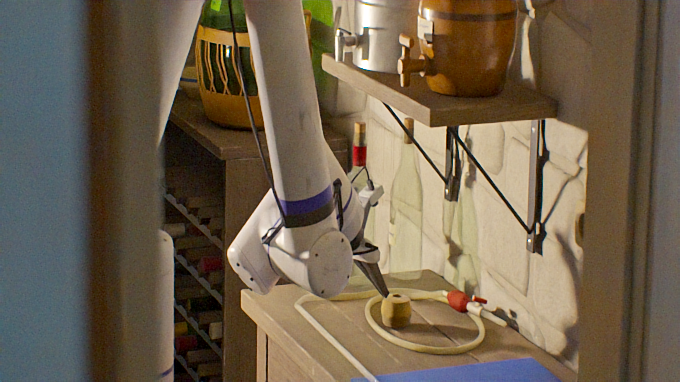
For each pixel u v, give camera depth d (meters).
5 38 0.480
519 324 3.377
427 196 3.744
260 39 2.898
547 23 3.213
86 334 0.509
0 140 0.484
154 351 0.954
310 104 2.942
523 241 3.352
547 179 3.245
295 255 3.013
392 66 3.367
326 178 2.991
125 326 0.946
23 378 0.498
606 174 2.195
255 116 4.136
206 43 4.146
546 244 3.270
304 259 2.994
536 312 3.330
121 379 0.952
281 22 2.883
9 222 0.489
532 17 3.286
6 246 0.490
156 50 0.925
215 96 4.150
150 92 0.928
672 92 2.079
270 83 2.917
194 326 4.348
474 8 3.121
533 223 3.280
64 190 0.494
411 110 3.150
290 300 3.509
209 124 4.222
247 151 4.032
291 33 2.895
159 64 0.927
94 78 0.497
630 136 2.115
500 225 3.438
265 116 2.955
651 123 2.093
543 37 3.229
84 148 0.499
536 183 3.266
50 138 0.490
